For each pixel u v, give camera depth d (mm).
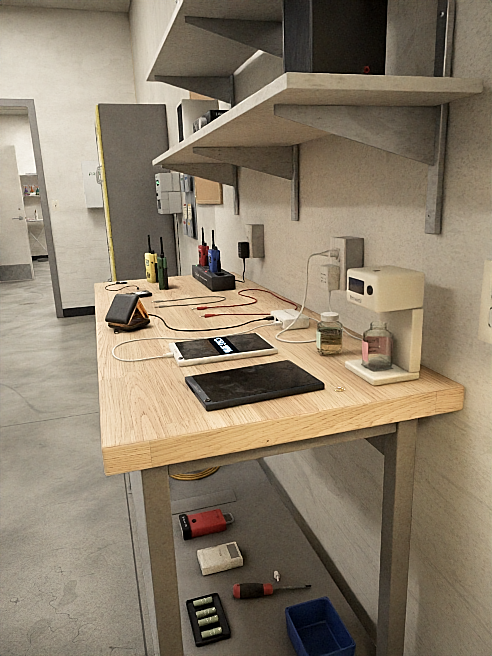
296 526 1506
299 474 1604
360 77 626
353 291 836
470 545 837
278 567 1343
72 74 4794
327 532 1432
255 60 1574
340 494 1317
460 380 816
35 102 4760
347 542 1308
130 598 1537
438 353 862
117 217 3371
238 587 1239
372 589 1200
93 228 5188
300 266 1407
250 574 1322
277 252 1574
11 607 1520
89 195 4959
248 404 759
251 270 1862
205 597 1244
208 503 1624
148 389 835
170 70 1680
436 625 959
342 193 1127
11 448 2511
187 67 1650
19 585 1607
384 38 765
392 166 932
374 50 765
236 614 1198
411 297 788
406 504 891
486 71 694
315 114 720
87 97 4879
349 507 1273
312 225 1300
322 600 1152
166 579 781
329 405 745
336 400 761
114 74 4899
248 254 1693
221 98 1819
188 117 1728
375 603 1193
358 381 834
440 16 743
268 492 1683
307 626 1150
